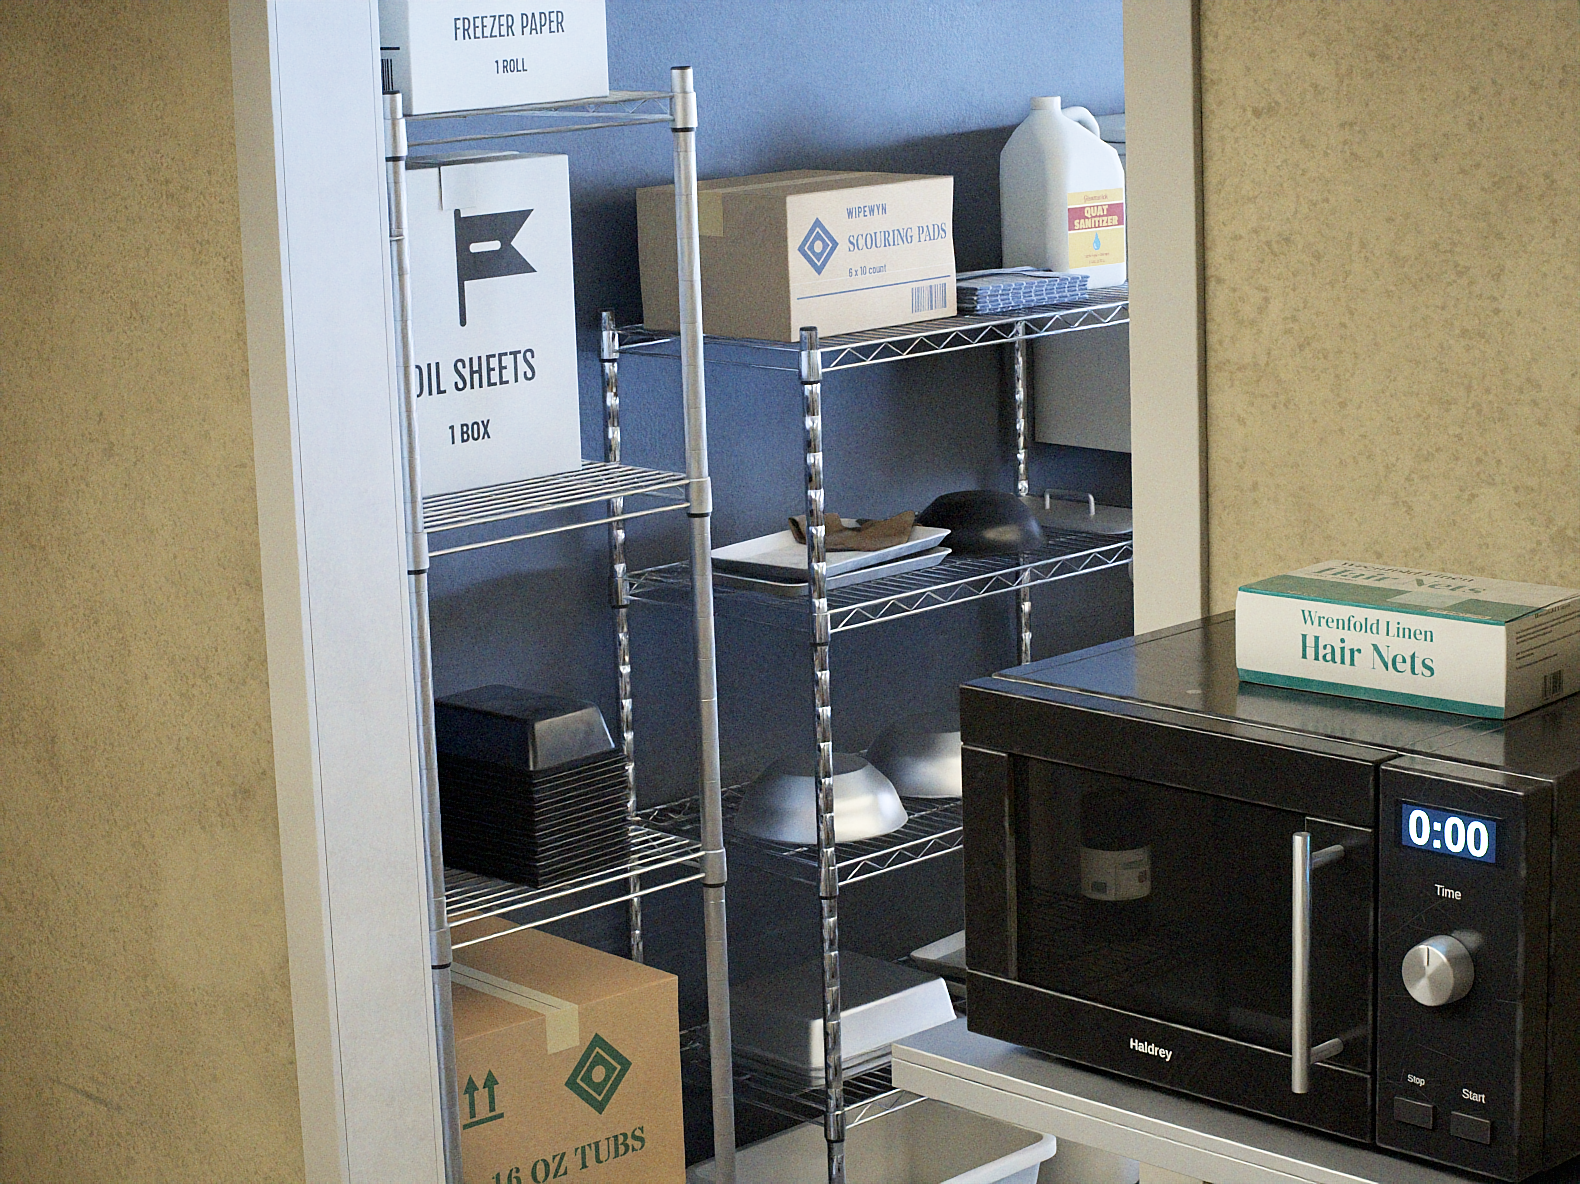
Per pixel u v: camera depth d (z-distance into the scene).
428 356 3.924
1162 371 2.688
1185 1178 2.809
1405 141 2.496
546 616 4.891
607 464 4.146
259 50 3.497
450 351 3.944
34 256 3.904
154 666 3.854
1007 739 2.332
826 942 4.714
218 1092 3.907
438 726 4.055
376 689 3.684
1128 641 2.458
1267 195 2.598
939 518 5.015
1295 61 2.557
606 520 3.929
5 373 3.993
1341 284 2.561
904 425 5.352
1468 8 2.435
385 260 3.623
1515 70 2.415
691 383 3.988
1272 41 2.570
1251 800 2.183
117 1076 4.070
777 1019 4.916
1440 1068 2.104
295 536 3.587
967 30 5.344
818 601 4.619
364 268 3.605
